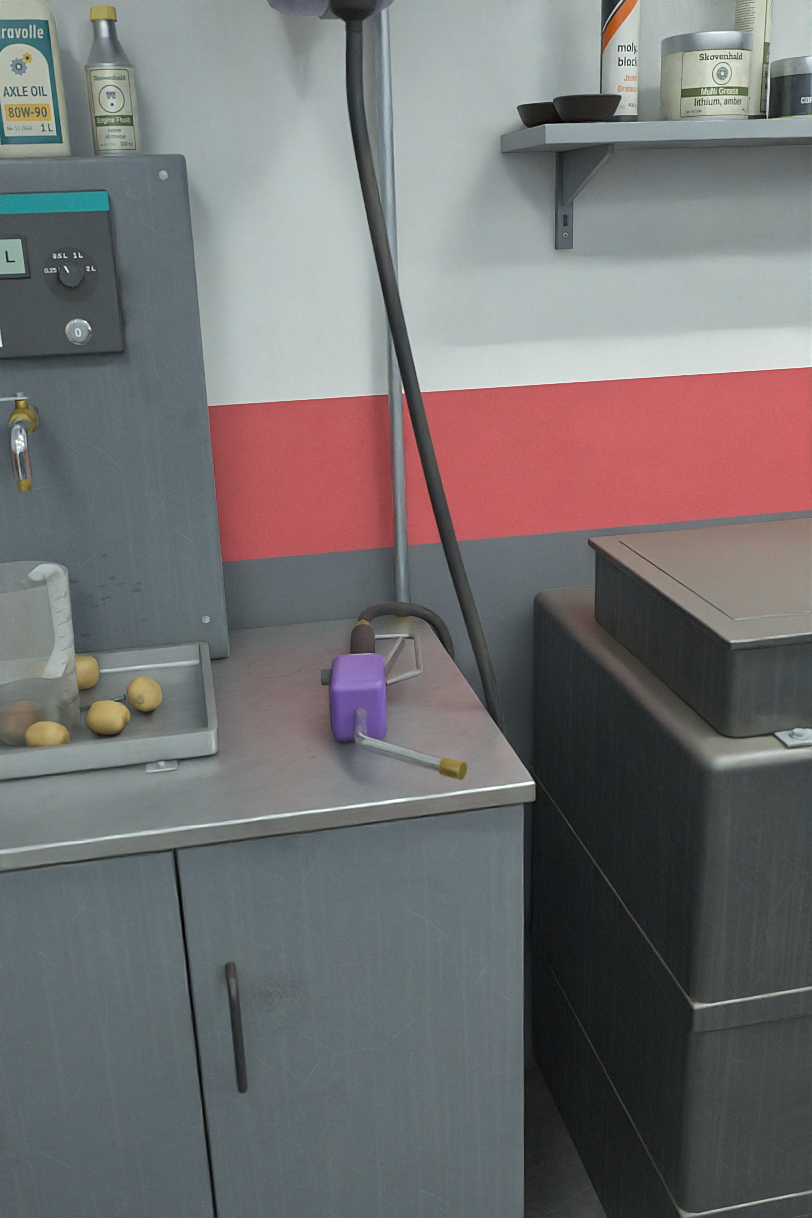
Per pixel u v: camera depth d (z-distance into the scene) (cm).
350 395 174.4
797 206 179.2
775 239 180.1
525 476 184.0
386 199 162.9
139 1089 131.8
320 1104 137.5
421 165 166.2
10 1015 125.6
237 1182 138.7
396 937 132.4
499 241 171.8
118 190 145.5
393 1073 138.3
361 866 128.5
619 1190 171.6
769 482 193.0
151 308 150.7
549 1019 200.6
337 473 177.8
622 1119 166.1
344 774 132.1
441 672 160.4
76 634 162.1
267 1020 132.4
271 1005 131.8
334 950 131.2
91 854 120.7
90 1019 127.7
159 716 147.8
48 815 125.3
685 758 132.5
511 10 162.2
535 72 165.4
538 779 192.6
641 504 189.6
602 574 164.9
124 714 142.4
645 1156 158.0
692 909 134.7
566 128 147.3
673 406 185.4
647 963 150.1
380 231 127.8
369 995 134.1
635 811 149.9
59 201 142.2
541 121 158.7
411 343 173.8
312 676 160.6
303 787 129.4
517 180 169.5
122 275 148.7
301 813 124.2
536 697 189.4
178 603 163.7
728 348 184.2
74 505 156.5
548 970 197.1
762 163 176.0
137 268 148.8
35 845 119.4
